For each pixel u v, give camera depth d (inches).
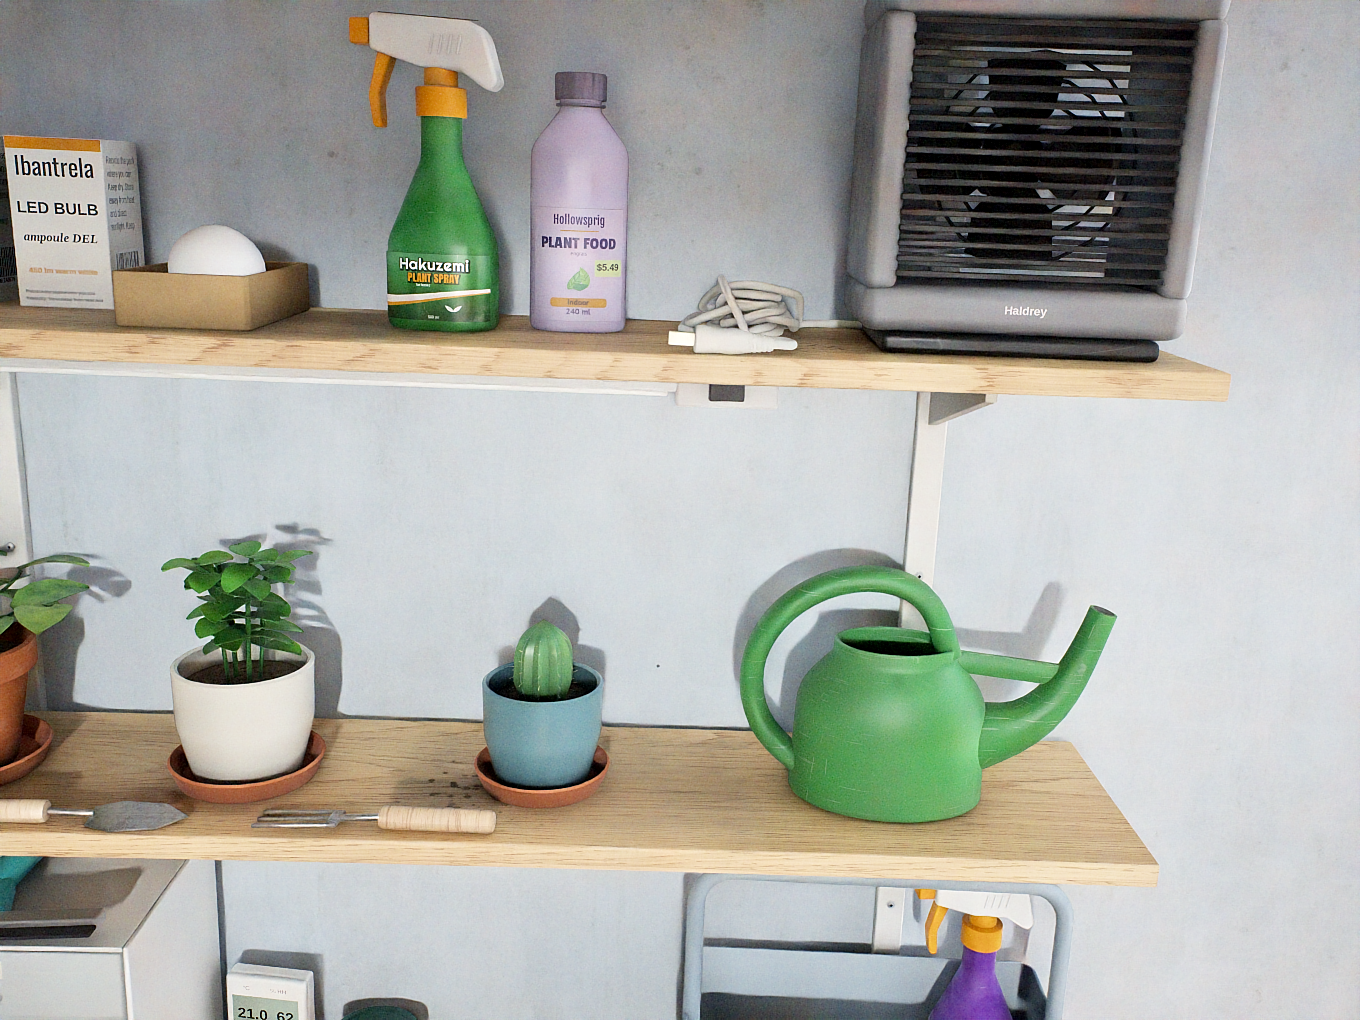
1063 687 35.79
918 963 42.92
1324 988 44.59
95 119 36.94
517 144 37.19
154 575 40.43
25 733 38.86
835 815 36.03
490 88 31.76
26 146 33.81
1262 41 36.67
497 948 43.95
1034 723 35.96
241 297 31.25
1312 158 37.50
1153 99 32.67
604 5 36.26
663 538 40.27
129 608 40.71
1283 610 41.05
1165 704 41.85
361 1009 43.42
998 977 42.96
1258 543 40.48
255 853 33.78
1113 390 30.82
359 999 44.40
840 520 40.17
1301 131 37.31
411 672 41.35
